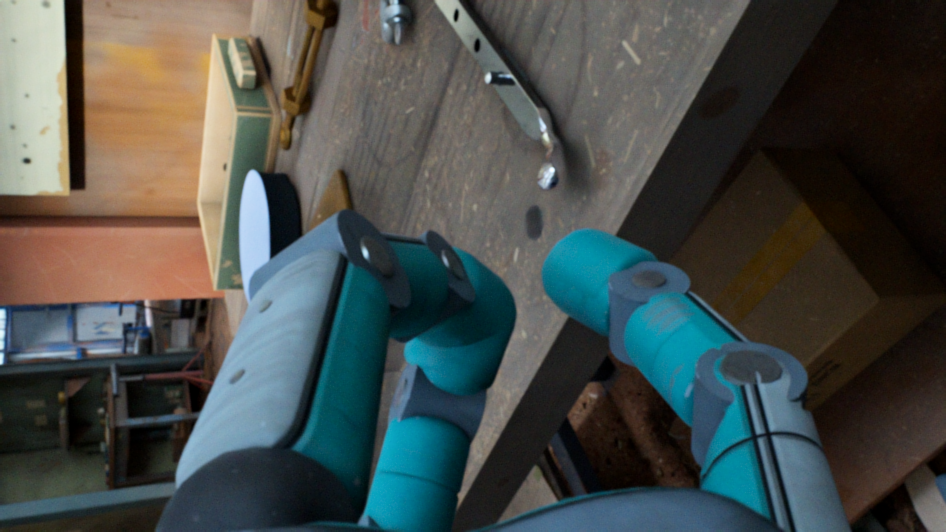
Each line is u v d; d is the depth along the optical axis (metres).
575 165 0.354
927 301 0.856
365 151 0.610
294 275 0.104
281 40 0.845
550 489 1.519
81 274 1.197
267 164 0.884
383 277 0.115
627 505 0.062
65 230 1.135
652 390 1.624
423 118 0.508
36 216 1.133
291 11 0.806
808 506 0.103
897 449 0.935
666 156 0.308
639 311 0.151
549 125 0.363
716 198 1.190
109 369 6.998
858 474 0.983
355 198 0.635
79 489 7.351
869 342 0.901
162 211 1.201
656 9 0.303
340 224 0.112
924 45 0.894
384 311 0.108
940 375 0.886
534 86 0.384
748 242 0.966
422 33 0.506
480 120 0.436
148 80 1.040
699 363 0.132
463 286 0.148
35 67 0.955
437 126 0.487
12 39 0.922
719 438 0.118
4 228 1.101
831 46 1.004
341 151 0.665
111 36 0.982
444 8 0.453
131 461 7.704
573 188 0.356
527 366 0.396
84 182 1.119
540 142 0.380
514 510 1.648
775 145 1.088
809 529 0.099
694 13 0.284
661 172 0.314
